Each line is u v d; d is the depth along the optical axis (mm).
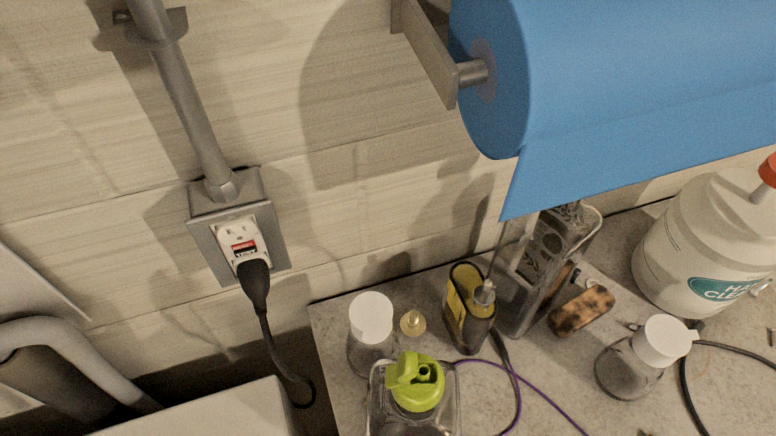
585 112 296
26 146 361
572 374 636
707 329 673
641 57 286
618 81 289
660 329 524
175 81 317
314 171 482
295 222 537
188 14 323
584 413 609
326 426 1237
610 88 290
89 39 316
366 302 536
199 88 369
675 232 607
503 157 327
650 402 618
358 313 529
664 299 667
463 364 641
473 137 367
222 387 828
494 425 600
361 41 383
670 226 617
